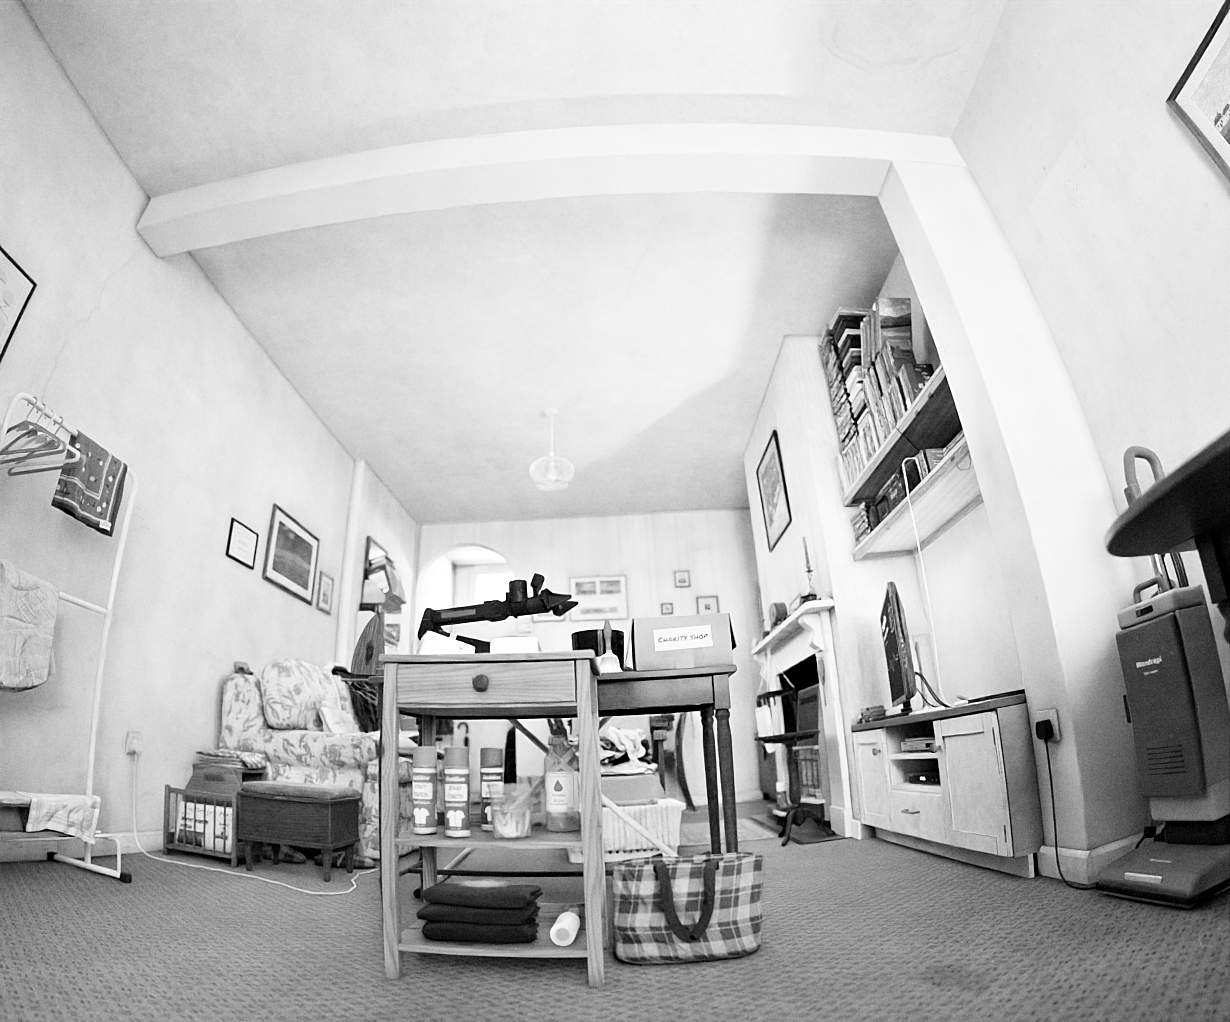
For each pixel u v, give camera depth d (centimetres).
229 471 297.7
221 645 278.6
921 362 279.5
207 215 217.5
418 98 203.9
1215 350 112.6
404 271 290.7
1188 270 117.3
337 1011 85.3
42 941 80.6
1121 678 135.7
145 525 229.0
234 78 181.2
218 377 287.9
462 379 381.8
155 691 223.9
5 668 125.9
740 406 427.6
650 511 600.1
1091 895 106.3
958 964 91.2
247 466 315.8
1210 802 88.9
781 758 383.2
